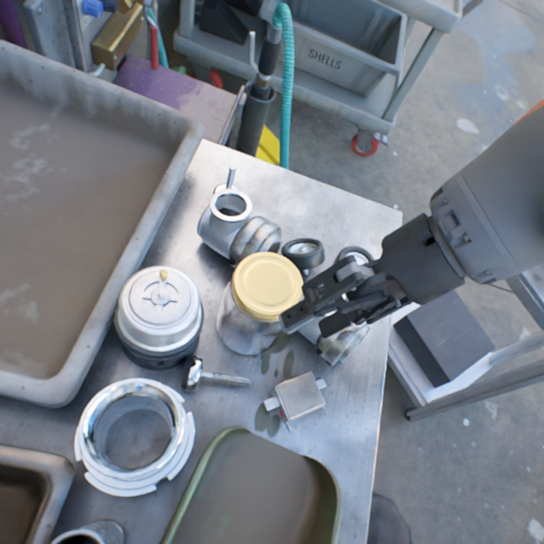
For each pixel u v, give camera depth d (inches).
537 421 67.57
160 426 19.07
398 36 68.54
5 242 19.47
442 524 56.10
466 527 56.94
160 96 39.83
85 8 28.54
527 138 12.51
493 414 65.52
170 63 73.99
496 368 69.27
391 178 79.52
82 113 23.20
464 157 88.92
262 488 19.13
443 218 14.04
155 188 22.94
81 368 16.45
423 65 60.39
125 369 19.57
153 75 40.60
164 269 16.81
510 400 67.57
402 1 52.98
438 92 95.51
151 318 16.23
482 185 13.24
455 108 95.05
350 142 80.00
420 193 80.33
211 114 40.87
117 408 17.18
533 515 60.72
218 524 18.02
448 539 55.54
